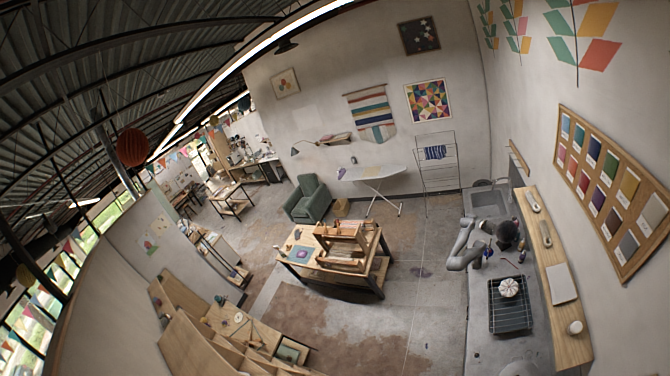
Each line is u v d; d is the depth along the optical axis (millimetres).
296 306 2346
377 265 2514
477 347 874
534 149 1268
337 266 2069
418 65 2648
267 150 6397
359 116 3250
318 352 1675
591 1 302
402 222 3419
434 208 3474
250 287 2738
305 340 1837
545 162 1090
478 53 2335
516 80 1372
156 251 1365
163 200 3837
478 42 2252
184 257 1748
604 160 462
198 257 1968
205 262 2055
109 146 1093
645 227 231
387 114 3128
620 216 359
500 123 2203
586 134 577
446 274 2320
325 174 4107
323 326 2018
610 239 398
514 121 1661
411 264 2637
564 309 525
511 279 1110
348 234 1922
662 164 186
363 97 3058
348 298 2371
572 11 429
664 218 161
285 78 3168
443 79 2661
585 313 436
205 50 2157
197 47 1968
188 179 8318
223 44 2460
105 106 852
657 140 201
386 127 3246
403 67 2713
